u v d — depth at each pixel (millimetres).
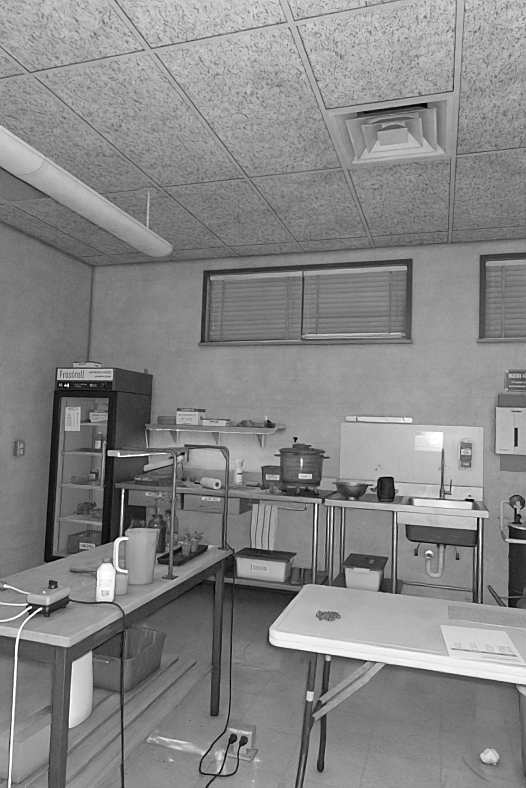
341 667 3303
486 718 2770
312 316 4887
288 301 4964
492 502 4289
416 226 4179
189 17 2114
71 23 2167
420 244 4589
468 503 4220
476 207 3789
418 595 4406
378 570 4011
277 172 3372
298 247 4752
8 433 4503
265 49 2278
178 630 3802
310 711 1893
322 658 3423
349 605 2127
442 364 4474
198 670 2652
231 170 3369
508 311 4403
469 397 4394
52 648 1618
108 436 4599
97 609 1804
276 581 4213
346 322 4803
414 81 2451
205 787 2167
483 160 3136
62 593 1777
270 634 1844
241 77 2465
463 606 2165
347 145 3045
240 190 3651
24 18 2149
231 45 2261
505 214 3891
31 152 2484
